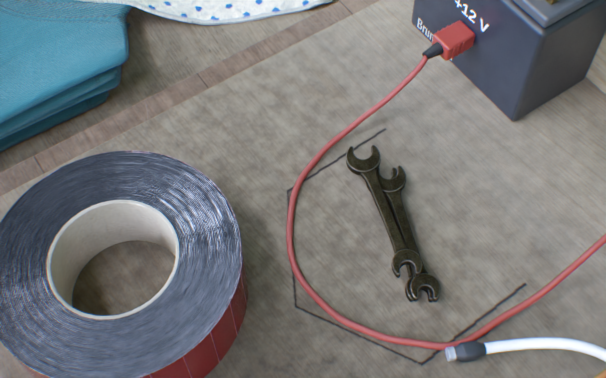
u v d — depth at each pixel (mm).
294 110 542
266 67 563
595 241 484
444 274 473
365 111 541
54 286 423
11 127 571
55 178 458
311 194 505
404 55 568
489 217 494
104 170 461
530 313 459
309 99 547
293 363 444
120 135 532
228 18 657
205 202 448
